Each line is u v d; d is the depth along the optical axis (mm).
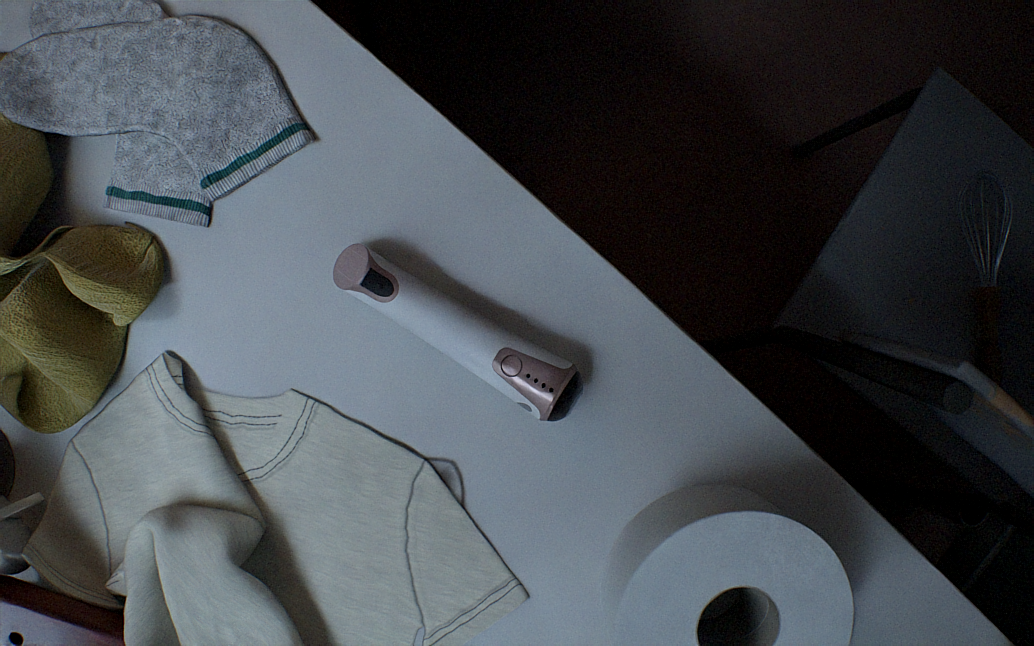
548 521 425
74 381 398
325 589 419
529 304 430
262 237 430
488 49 1186
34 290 390
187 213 422
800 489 426
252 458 423
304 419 424
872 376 483
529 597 423
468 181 432
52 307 396
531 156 1180
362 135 433
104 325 420
